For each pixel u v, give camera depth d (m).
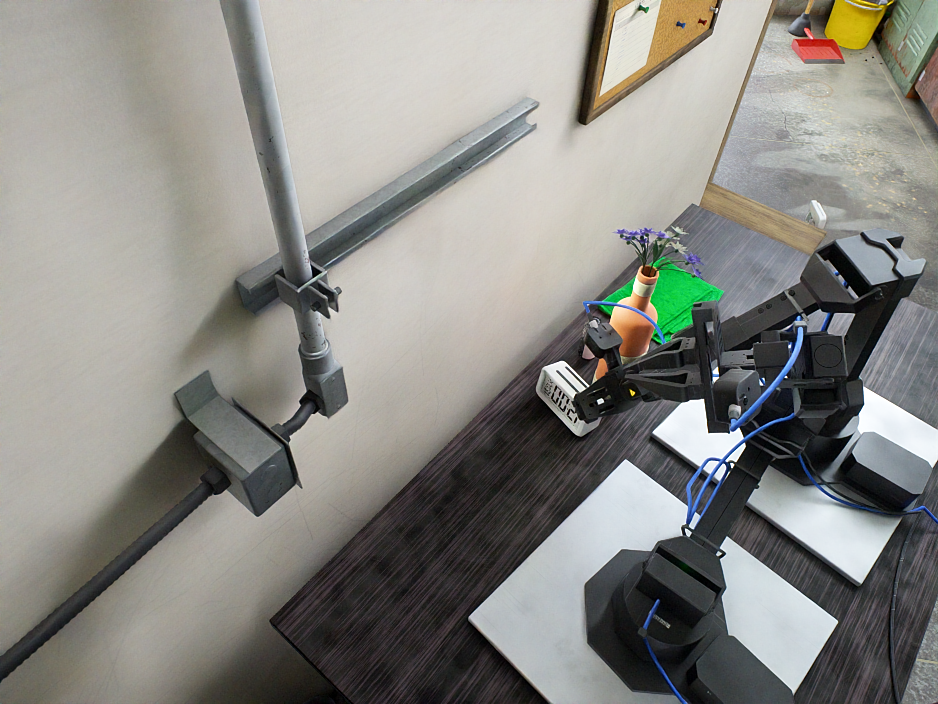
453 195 0.887
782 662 0.941
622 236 0.994
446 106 0.778
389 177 0.761
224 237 0.615
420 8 0.665
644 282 1.046
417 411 1.142
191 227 0.580
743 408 0.652
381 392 1.006
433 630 0.967
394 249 0.842
